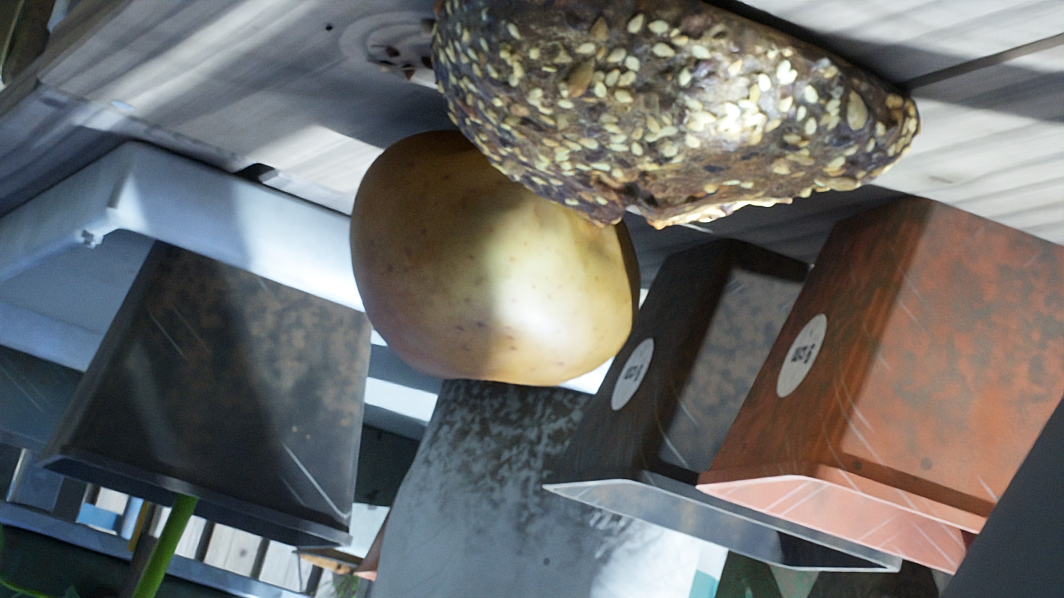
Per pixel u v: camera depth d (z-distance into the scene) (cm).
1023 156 63.0
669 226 81.4
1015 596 16.3
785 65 57.4
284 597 161.1
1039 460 17.4
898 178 68.2
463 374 74.2
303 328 98.5
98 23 77.7
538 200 71.8
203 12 72.3
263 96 80.1
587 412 85.0
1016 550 16.7
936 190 68.3
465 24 58.9
